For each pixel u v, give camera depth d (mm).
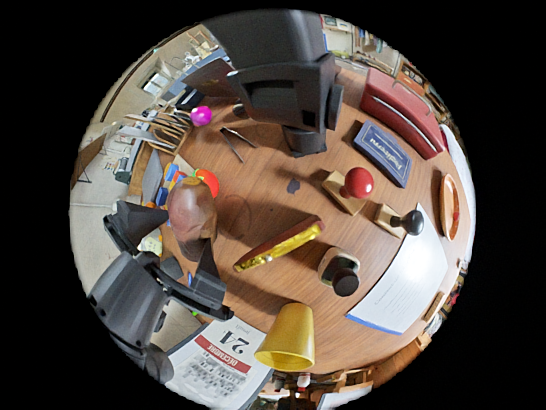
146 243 230
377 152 117
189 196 92
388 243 121
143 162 394
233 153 203
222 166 210
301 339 79
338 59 635
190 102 252
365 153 131
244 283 188
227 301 201
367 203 136
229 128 212
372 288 122
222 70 91
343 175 148
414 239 97
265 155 184
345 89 135
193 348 120
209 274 79
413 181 102
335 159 151
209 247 121
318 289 151
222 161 211
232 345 125
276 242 99
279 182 175
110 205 201
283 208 172
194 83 140
